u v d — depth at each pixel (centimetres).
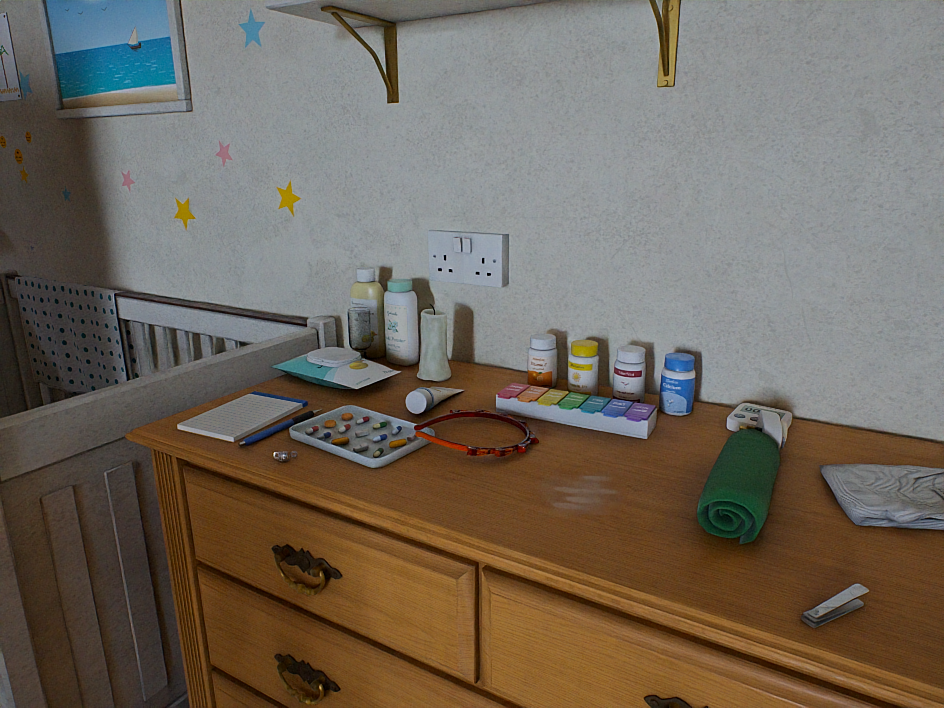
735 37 87.7
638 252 101.3
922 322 84.6
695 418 93.8
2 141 187.0
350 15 104.6
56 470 91.9
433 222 119.1
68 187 175.8
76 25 155.8
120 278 173.5
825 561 60.5
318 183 130.8
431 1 97.9
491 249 110.9
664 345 102.7
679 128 94.0
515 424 91.1
